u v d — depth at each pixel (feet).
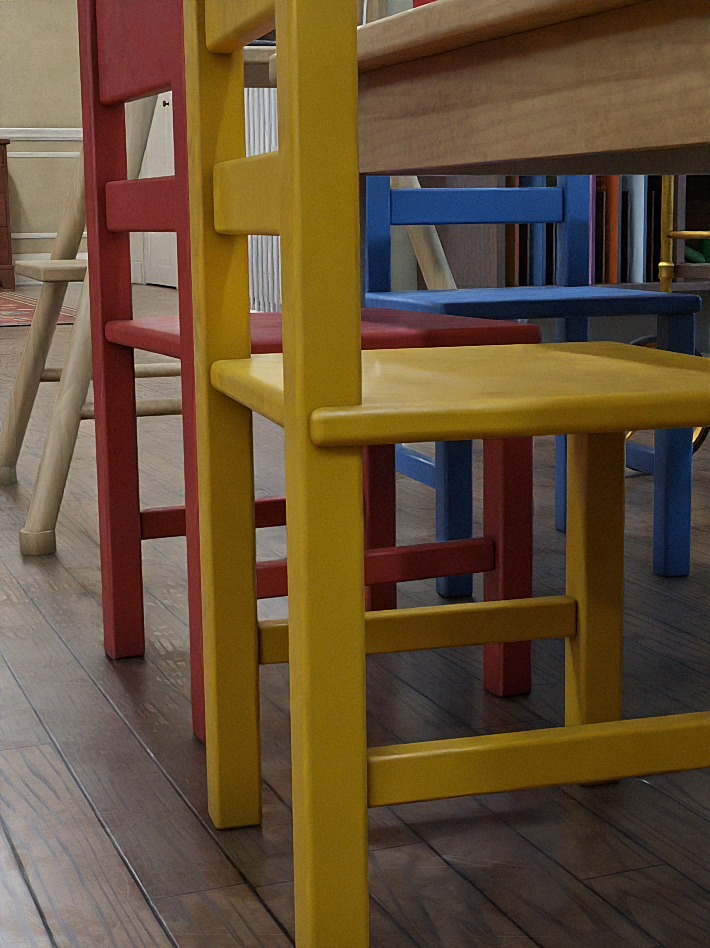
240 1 2.473
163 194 3.586
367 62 4.036
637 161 4.950
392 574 3.706
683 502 5.096
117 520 4.195
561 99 3.278
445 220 5.550
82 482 7.174
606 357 2.840
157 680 4.060
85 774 3.375
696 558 5.409
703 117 2.799
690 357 2.816
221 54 2.817
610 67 3.085
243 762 3.039
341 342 2.147
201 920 2.662
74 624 4.638
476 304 4.755
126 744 3.565
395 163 4.136
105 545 4.217
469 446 4.833
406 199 5.494
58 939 2.599
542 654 4.250
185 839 3.012
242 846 2.975
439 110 3.852
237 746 3.031
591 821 3.073
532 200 5.640
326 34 2.076
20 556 5.597
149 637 4.481
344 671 2.224
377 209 5.443
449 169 4.713
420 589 5.014
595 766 2.385
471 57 3.663
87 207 4.106
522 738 2.357
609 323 12.438
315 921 2.272
